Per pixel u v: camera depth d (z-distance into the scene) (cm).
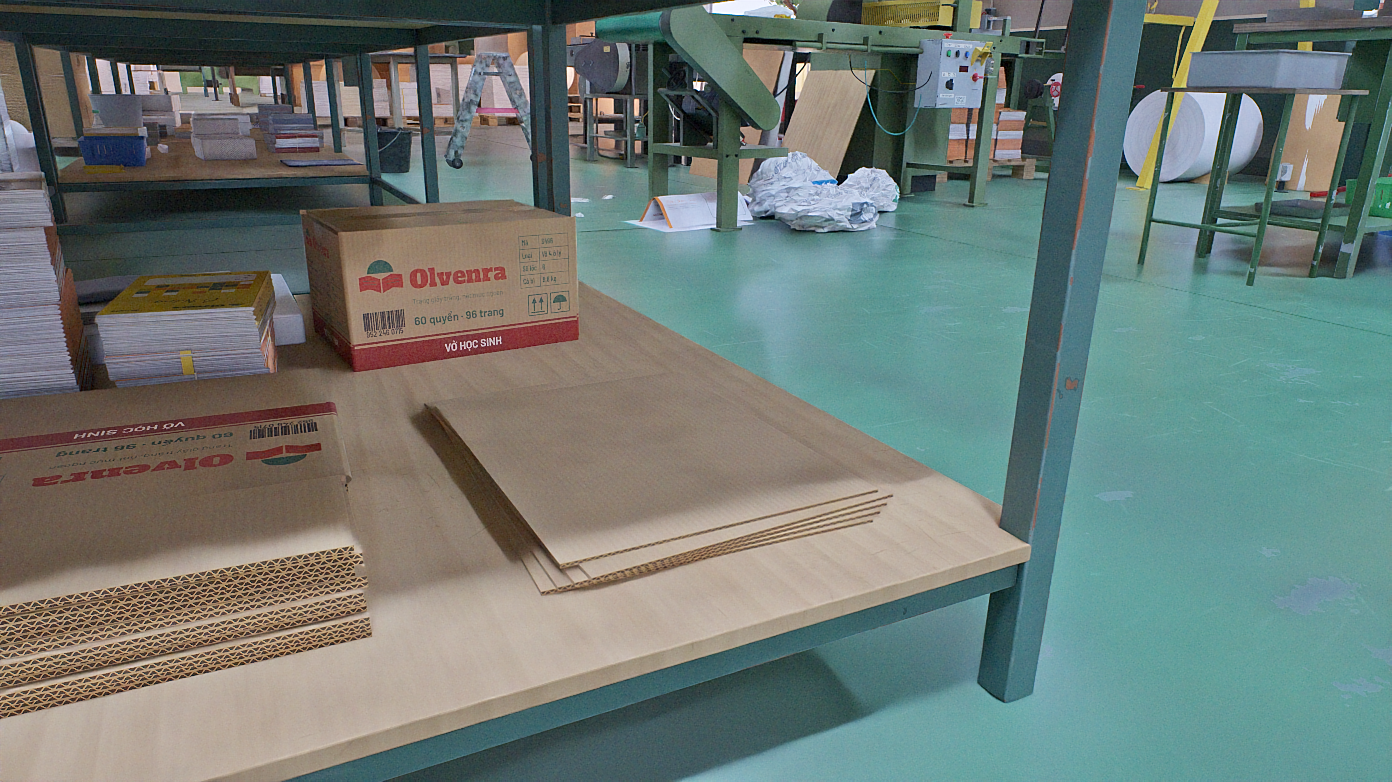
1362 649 99.5
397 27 284.4
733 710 88.0
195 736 57.4
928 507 90.8
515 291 139.8
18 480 73.4
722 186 373.6
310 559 63.9
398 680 63.1
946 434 159.7
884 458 102.7
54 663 58.6
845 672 94.0
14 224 98.0
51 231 108.3
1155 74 757.7
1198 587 111.5
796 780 79.2
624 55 637.0
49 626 58.3
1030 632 87.8
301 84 1161.7
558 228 140.8
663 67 367.1
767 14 402.5
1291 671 95.5
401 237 127.9
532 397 114.5
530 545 80.3
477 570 77.6
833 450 104.7
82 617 58.6
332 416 88.6
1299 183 587.1
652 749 82.6
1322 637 101.6
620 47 635.8
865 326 231.7
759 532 82.0
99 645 59.5
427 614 71.0
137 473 75.1
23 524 66.2
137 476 74.5
